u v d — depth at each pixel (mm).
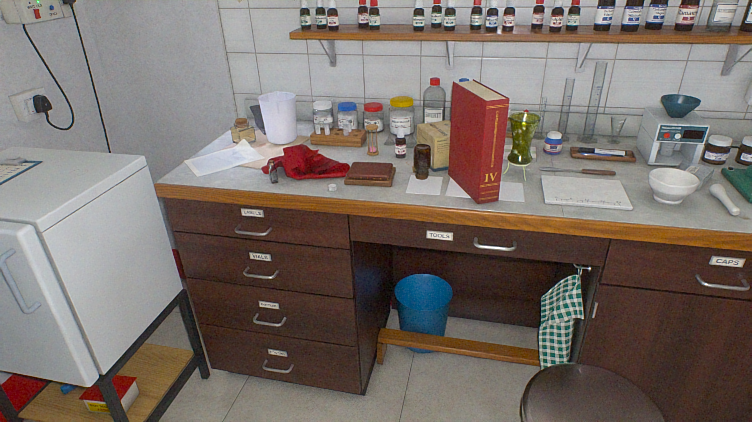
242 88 1808
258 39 1701
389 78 1661
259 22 1671
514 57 1535
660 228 1077
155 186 1356
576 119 1571
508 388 1750
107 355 1309
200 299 1572
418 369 1840
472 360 1871
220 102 1859
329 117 1583
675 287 1160
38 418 1539
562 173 1333
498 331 2004
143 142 2037
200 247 1458
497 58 1549
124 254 1339
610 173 1307
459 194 1242
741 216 1106
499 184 1179
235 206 1350
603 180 1268
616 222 1100
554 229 1137
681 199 1150
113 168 1308
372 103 1658
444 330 1904
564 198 1188
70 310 1190
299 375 1644
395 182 1315
